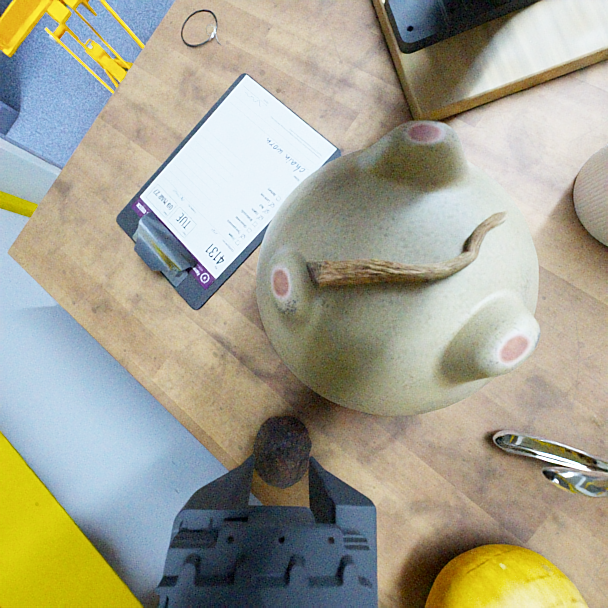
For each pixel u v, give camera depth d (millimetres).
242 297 274
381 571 230
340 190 147
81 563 201
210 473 374
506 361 104
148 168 309
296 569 91
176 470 344
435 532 225
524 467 217
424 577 224
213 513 107
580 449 211
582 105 232
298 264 129
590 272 220
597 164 208
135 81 323
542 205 231
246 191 279
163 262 280
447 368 130
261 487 255
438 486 227
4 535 189
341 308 138
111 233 311
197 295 281
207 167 290
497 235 130
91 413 337
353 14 278
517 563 173
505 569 169
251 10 302
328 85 277
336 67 277
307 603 89
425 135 113
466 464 225
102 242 312
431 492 228
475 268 127
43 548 195
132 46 1353
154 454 344
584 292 220
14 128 1455
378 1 260
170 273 287
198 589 87
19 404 292
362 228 137
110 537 243
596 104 230
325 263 124
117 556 235
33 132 1427
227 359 272
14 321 385
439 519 225
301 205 162
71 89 1403
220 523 108
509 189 237
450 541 222
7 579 173
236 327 273
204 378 275
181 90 310
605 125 227
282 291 122
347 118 270
